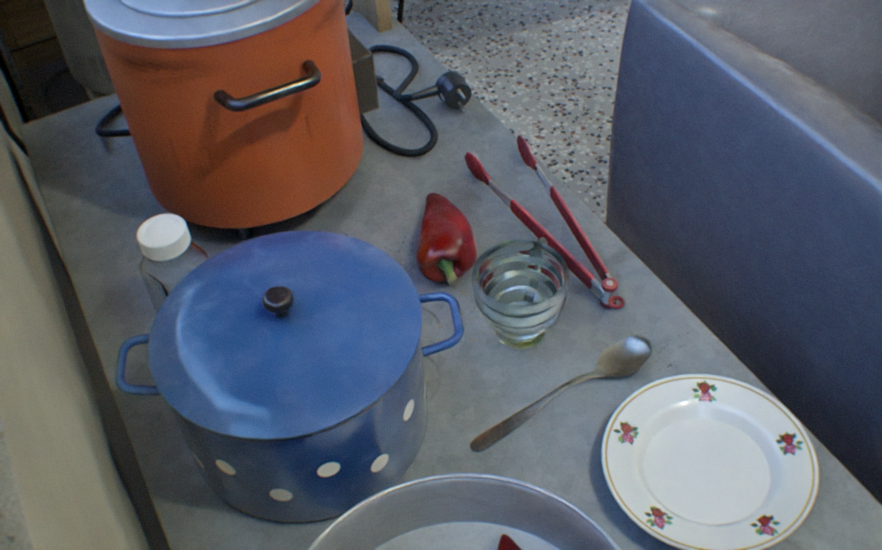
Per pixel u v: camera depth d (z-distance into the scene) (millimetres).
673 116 1169
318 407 714
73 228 1084
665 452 821
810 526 768
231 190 978
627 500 774
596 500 799
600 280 976
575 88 2273
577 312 948
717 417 840
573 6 2538
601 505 795
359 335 755
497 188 1055
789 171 1008
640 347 899
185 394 731
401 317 772
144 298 998
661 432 835
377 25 1330
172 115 917
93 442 764
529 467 826
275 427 706
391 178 1110
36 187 1475
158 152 968
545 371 899
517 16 2518
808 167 980
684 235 1241
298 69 916
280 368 735
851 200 938
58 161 1175
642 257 1375
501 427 851
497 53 2398
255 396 720
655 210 1288
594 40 2415
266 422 708
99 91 1549
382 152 1145
